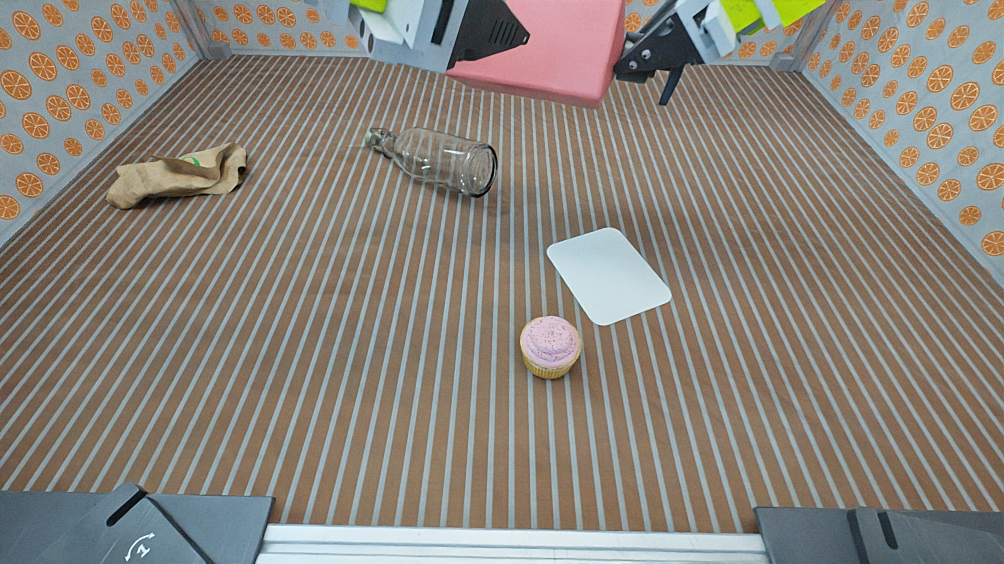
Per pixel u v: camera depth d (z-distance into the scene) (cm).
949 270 53.0
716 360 44.5
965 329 47.4
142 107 73.8
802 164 66.9
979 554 29.8
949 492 36.7
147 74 74.7
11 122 54.3
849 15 75.3
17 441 38.3
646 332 46.6
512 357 44.4
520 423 40.0
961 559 29.6
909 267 53.3
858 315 48.5
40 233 55.0
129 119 71.3
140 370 42.9
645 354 44.9
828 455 38.5
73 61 61.9
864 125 71.7
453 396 41.6
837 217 59.0
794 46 85.3
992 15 53.1
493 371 43.4
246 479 36.6
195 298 48.7
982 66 54.1
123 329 46.0
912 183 63.0
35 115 57.0
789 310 48.8
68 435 38.7
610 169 65.4
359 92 79.5
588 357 44.6
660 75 85.5
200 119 72.8
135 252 53.1
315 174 63.6
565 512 35.3
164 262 52.1
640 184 63.1
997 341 46.5
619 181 63.5
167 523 30.4
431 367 43.6
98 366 43.1
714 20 21.3
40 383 41.9
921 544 30.2
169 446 38.2
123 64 70.0
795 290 50.7
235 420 39.8
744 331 46.9
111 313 47.2
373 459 37.8
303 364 43.6
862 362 44.6
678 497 36.1
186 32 83.0
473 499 35.8
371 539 31.3
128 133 69.8
